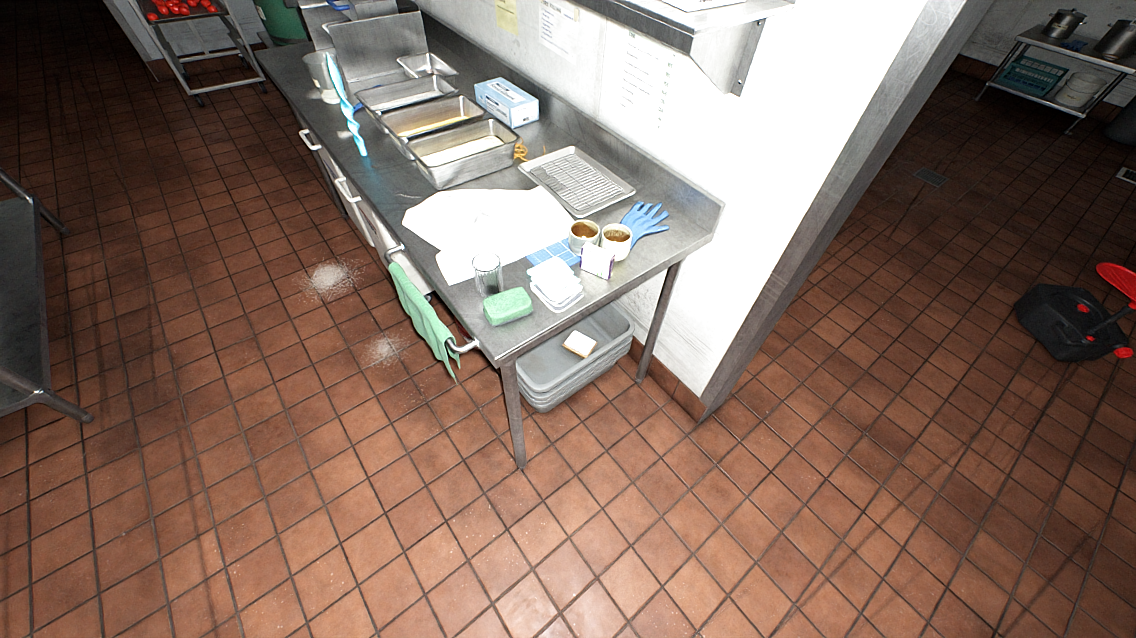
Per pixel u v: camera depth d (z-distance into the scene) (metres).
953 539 1.604
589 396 1.894
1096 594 1.516
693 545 1.538
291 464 1.632
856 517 1.634
